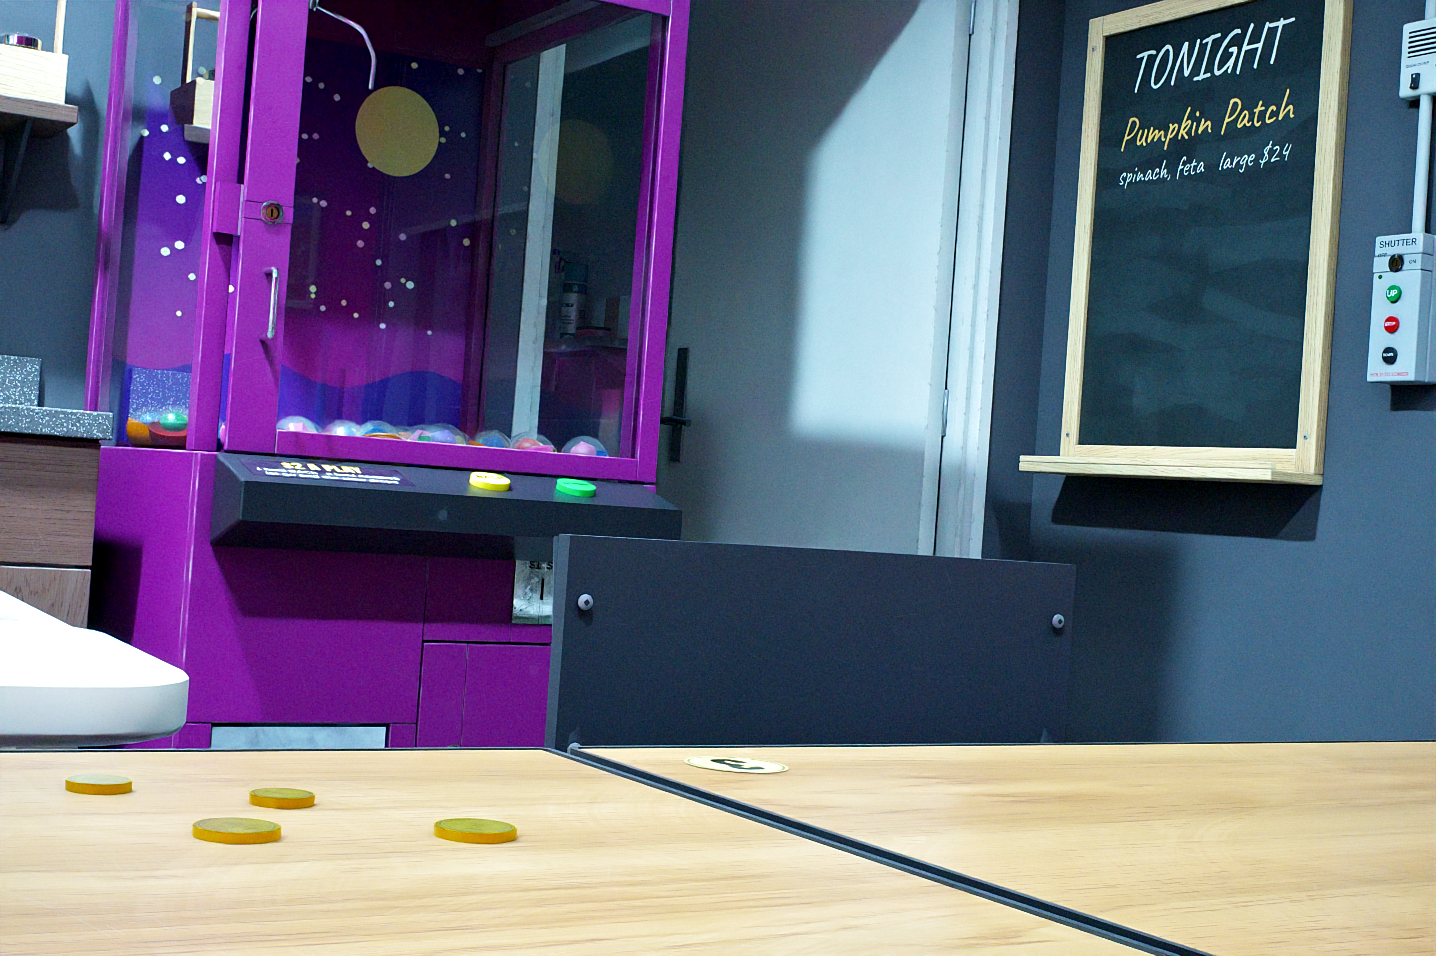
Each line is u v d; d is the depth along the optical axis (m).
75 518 2.343
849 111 3.979
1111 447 3.510
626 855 0.555
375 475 2.283
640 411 2.532
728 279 4.297
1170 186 3.439
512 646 2.441
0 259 2.722
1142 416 3.460
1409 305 2.915
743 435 4.210
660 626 1.186
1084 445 3.574
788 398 4.085
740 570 1.223
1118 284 3.538
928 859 0.583
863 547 3.848
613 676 1.166
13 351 2.735
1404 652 2.953
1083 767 0.834
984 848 0.610
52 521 2.328
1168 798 0.755
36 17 2.739
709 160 4.391
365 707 2.340
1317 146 3.138
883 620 1.280
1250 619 3.227
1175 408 3.390
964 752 0.858
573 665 1.148
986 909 0.514
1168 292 3.425
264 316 2.262
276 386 2.272
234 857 0.511
